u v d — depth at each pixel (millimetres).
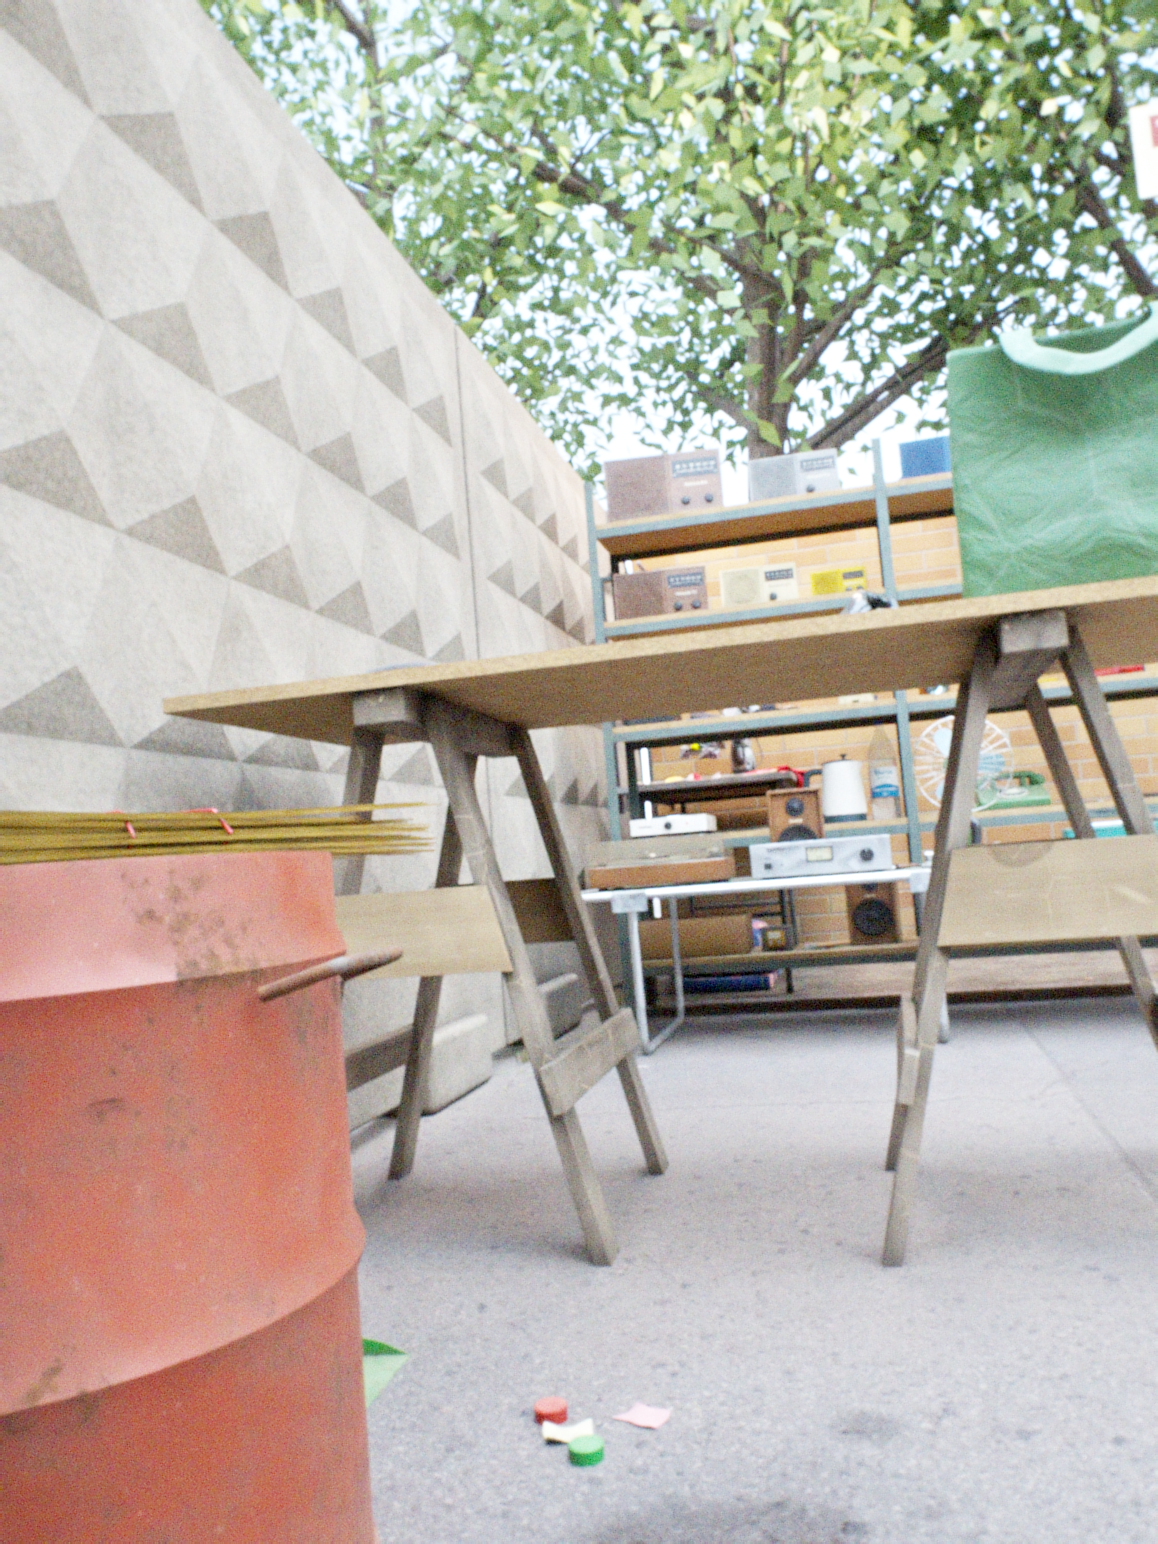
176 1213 688
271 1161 748
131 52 1765
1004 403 1427
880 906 3679
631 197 9332
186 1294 687
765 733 4006
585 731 4286
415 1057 1978
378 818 2392
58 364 1523
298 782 2092
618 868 3115
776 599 3779
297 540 2142
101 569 1585
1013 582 1405
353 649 2365
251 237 2094
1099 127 6846
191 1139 700
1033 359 1302
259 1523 709
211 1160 709
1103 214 7238
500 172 7980
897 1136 1795
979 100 6761
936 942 1395
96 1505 645
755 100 7939
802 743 5067
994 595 1412
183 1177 694
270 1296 731
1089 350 1370
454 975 2768
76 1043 663
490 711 1812
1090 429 1405
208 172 1989
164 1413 671
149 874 699
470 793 1575
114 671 1598
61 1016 658
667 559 5250
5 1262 636
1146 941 3369
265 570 2028
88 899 675
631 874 3107
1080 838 1758
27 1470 631
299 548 2153
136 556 1677
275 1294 735
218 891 733
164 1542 664
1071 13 7132
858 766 3718
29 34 1549
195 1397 685
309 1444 753
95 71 1698
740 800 5116
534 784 1958
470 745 1850
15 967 651
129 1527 653
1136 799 1348
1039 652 1345
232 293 2011
